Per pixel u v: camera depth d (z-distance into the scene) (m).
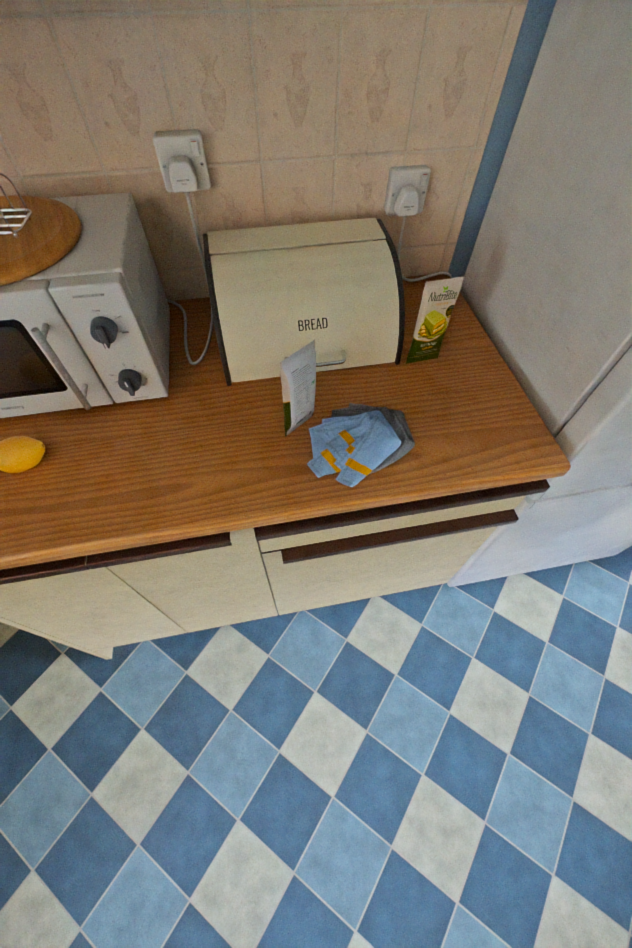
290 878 1.099
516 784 1.215
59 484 0.709
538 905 1.075
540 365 0.832
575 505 1.015
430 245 1.003
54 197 0.778
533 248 0.801
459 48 0.709
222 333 0.771
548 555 1.377
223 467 0.732
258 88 0.703
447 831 1.155
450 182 0.889
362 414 0.764
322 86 0.717
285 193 0.847
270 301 0.770
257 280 0.767
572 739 1.278
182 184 0.748
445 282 0.739
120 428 0.778
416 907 1.071
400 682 1.361
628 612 1.494
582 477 0.876
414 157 0.836
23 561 0.648
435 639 1.436
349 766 1.234
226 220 0.868
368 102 0.747
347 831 1.152
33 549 0.643
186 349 0.893
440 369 0.876
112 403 0.791
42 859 1.114
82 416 0.794
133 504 0.689
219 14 0.624
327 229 0.834
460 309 0.992
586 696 1.344
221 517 0.677
